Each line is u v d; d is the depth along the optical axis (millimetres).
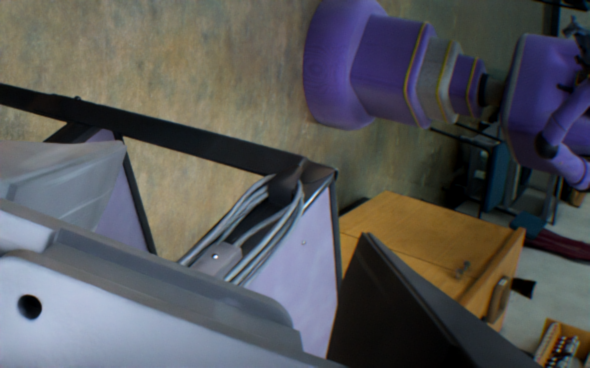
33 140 1900
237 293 77
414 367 94
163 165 2265
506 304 2757
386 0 3078
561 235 3723
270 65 2529
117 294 67
